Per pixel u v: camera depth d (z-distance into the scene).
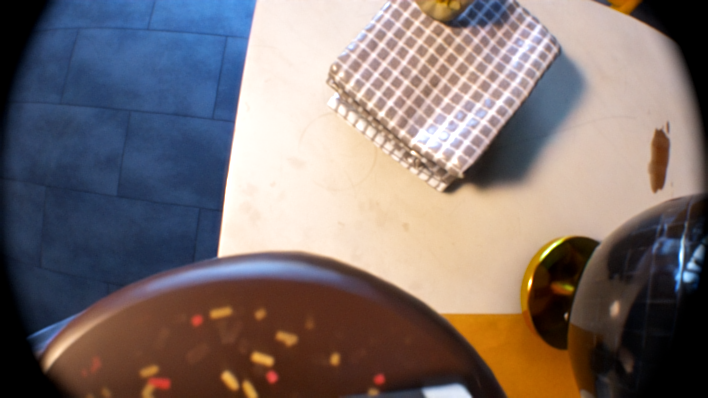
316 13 0.306
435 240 0.308
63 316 0.961
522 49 0.249
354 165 0.304
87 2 1.003
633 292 0.154
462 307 0.307
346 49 0.247
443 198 0.310
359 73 0.247
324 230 0.300
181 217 1.010
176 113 1.019
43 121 0.978
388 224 0.305
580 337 0.186
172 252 1.003
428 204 0.308
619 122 0.329
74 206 0.980
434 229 0.308
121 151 1.000
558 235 0.318
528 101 0.320
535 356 0.311
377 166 0.306
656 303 0.139
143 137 1.008
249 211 0.295
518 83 0.242
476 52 0.247
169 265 1.001
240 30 1.045
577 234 0.320
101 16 1.007
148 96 1.013
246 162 0.296
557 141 0.322
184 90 1.024
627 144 0.329
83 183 0.986
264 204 0.296
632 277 0.159
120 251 0.989
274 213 0.297
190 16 1.033
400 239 0.305
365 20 0.310
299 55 0.304
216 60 1.035
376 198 0.304
